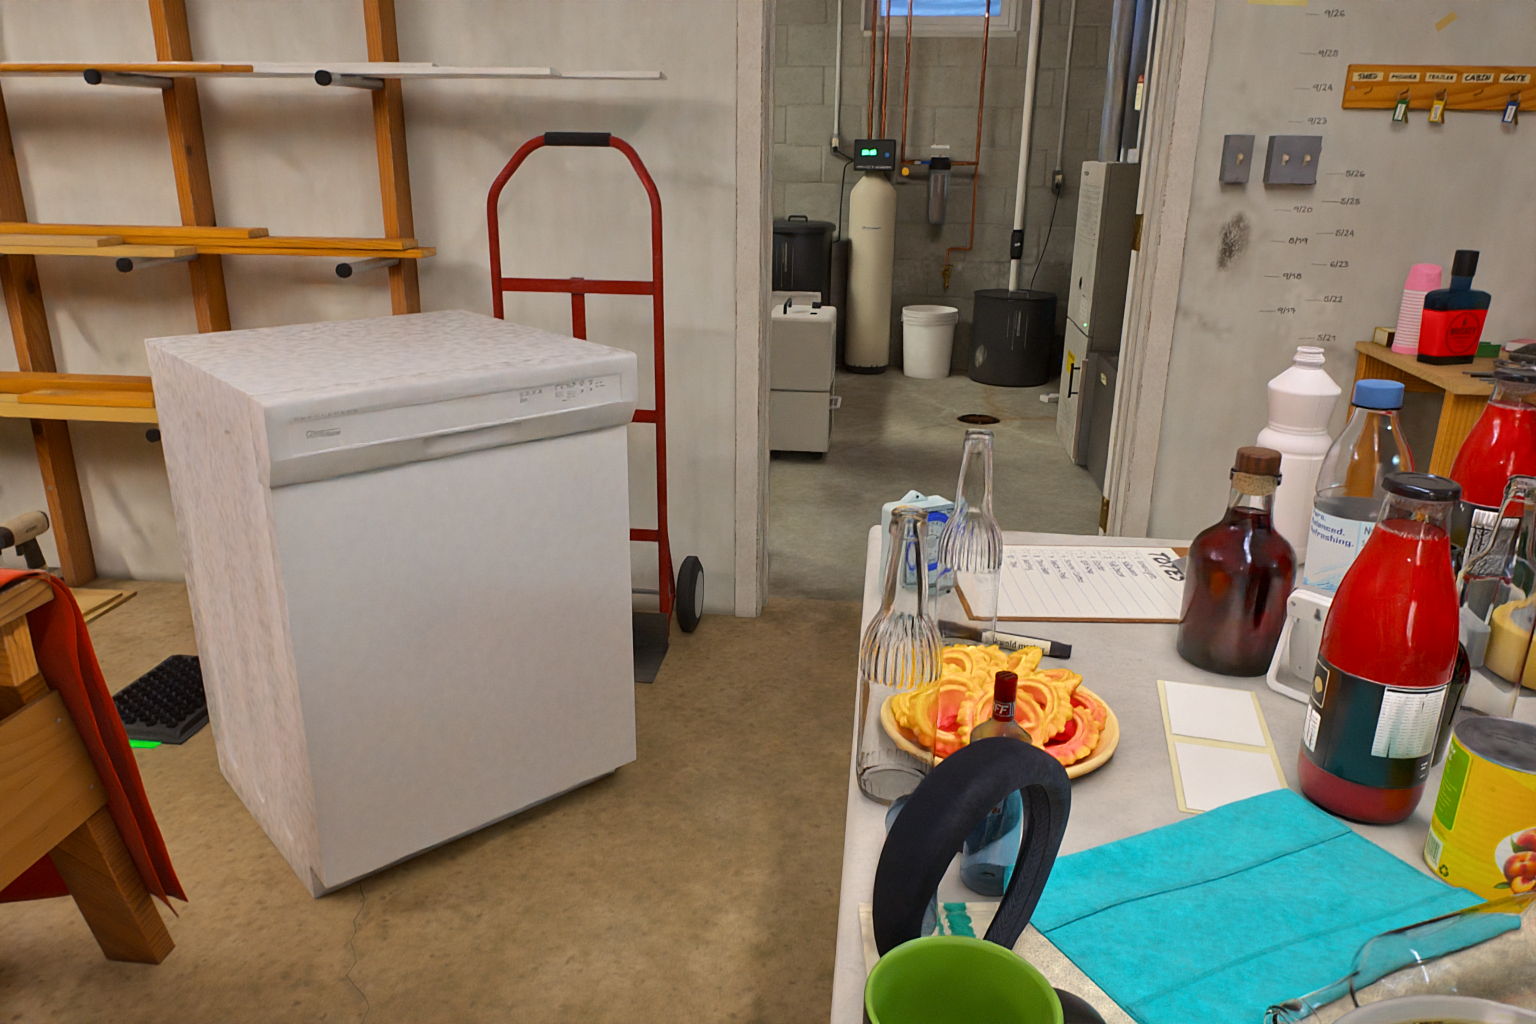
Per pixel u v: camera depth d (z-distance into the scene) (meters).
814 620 2.941
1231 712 0.966
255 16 2.605
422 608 1.744
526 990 1.643
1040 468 4.369
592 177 2.638
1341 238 2.493
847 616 2.969
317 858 1.761
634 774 2.211
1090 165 4.352
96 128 2.735
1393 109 2.397
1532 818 0.700
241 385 1.573
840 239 6.151
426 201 2.701
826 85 5.901
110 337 2.912
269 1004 1.608
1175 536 2.760
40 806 1.407
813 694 2.544
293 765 1.754
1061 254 6.044
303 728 1.664
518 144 2.632
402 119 2.631
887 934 0.571
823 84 5.903
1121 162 4.177
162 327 2.886
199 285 2.744
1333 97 2.403
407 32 2.578
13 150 2.773
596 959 1.708
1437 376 2.156
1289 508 1.279
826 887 1.882
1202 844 0.778
